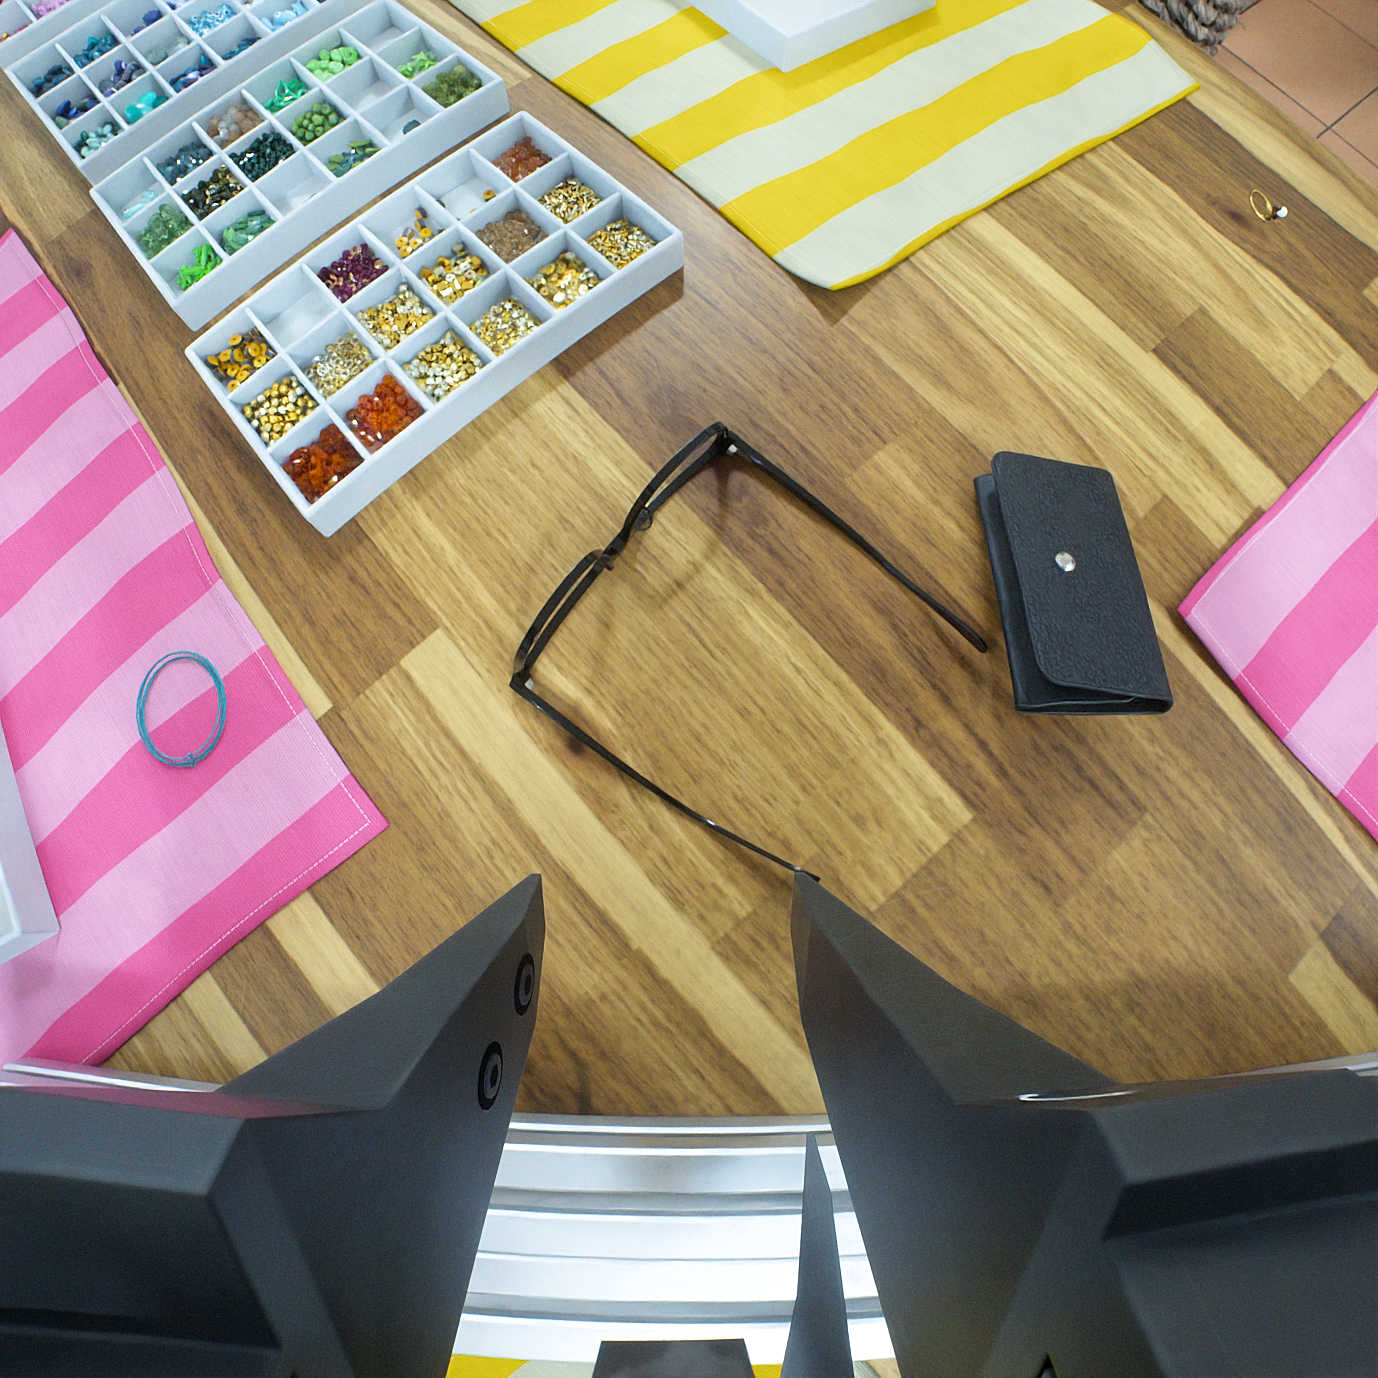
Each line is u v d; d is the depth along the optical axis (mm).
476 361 350
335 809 318
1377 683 328
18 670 332
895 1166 80
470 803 320
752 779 322
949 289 373
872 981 89
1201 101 410
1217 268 380
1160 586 339
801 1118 286
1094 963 305
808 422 356
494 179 372
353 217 386
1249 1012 299
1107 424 357
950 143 394
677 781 322
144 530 345
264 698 327
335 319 351
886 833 317
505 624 336
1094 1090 64
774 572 341
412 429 332
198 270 369
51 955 303
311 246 383
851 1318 241
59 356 366
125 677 330
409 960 307
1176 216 387
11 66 397
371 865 315
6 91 422
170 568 339
